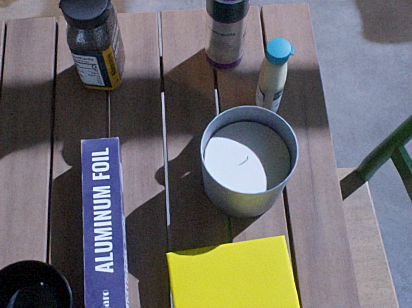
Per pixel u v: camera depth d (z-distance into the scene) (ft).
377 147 3.526
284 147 2.581
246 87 3.033
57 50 3.134
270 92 2.645
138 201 2.784
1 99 3.014
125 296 2.422
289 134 2.511
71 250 2.689
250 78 3.055
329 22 6.161
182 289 2.471
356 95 5.804
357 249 3.663
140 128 2.940
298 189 2.804
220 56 2.942
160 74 3.145
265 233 2.716
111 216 2.563
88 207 2.581
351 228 3.718
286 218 2.832
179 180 2.826
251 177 2.530
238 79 3.053
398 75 5.894
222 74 3.066
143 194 2.798
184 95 3.016
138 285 2.622
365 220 3.739
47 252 2.729
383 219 5.284
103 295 2.424
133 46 3.140
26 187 2.816
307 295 2.601
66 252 2.685
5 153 2.890
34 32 3.181
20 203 2.783
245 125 2.627
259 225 2.732
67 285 2.372
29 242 2.706
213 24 2.720
